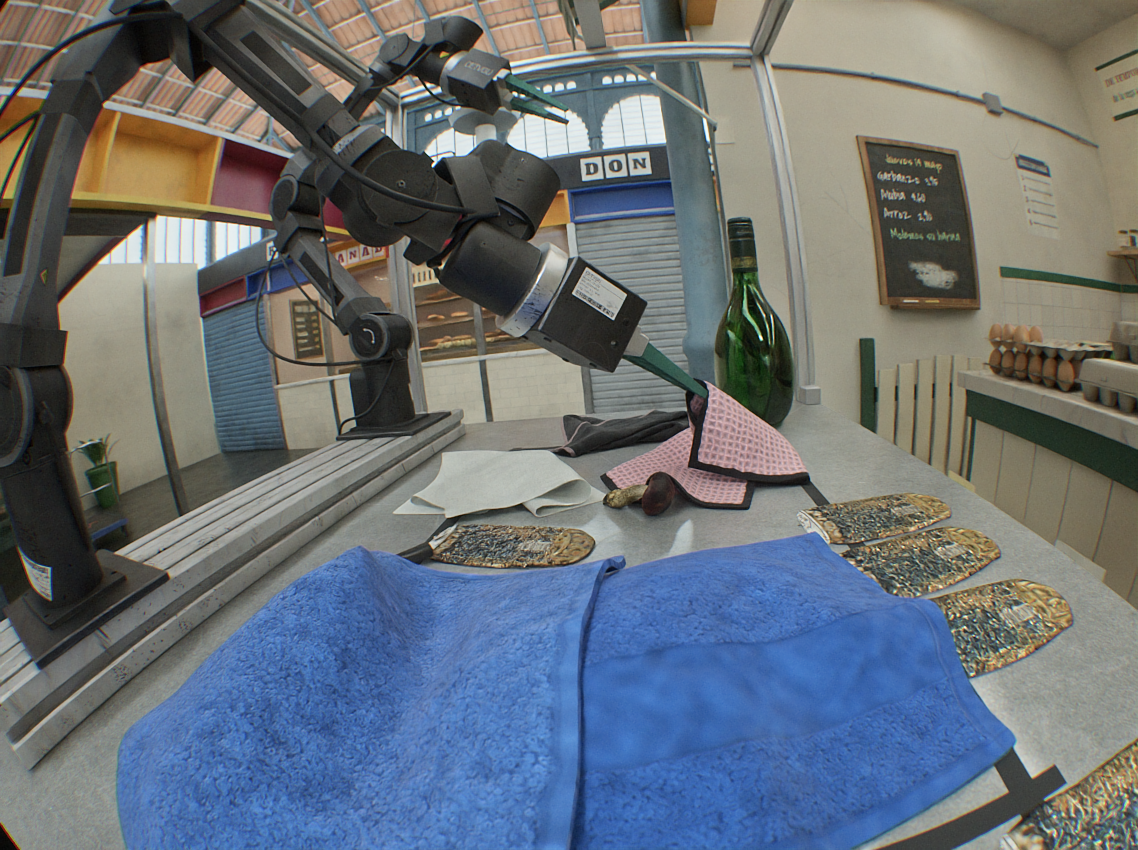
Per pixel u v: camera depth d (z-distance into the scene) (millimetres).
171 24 116
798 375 727
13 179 653
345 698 141
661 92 1572
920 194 1495
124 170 1637
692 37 1492
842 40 1384
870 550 257
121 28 85
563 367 4745
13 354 91
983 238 1487
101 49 82
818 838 83
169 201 2026
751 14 1418
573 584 202
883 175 1506
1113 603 120
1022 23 1018
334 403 5146
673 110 1557
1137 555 329
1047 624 135
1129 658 82
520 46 8921
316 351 6111
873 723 121
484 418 4954
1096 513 454
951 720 112
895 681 131
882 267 1584
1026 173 1353
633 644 153
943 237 1517
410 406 624
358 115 552
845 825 88
